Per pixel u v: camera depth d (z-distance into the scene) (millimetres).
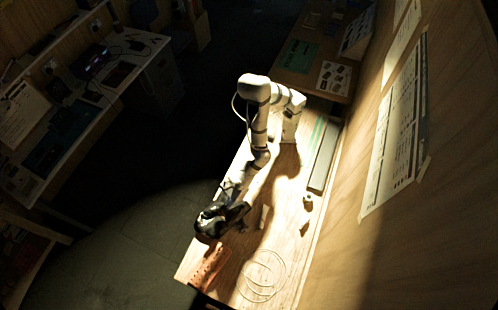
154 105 2424
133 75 1904
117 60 2006
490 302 155
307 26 1971
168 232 2050
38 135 1630
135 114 2704
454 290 213
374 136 764
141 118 2673
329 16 2069
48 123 1683
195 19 2916
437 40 467
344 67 1734
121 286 1831
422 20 604
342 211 844
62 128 1644
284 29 3445
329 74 1698
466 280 202
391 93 718
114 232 2050
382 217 480
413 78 557
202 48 3222
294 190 1314
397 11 983
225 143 2490
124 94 2496
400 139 525
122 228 2070
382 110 764
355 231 621
